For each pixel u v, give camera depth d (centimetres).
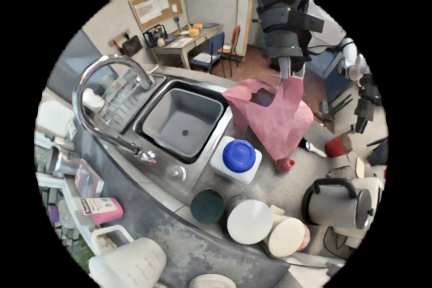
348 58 19.9
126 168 32.0
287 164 30.9
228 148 17.3
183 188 36.9
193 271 16.2
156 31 93.3
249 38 202.0
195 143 59.9
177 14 108.3
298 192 33.1
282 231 19.1
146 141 43.7
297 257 20.2
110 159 26.8
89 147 28.6
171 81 54.7
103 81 48.6
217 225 30.2
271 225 20.1
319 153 35.3
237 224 20.9
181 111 67.4
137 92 55.1
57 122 26.3
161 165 40.0
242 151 17.1
